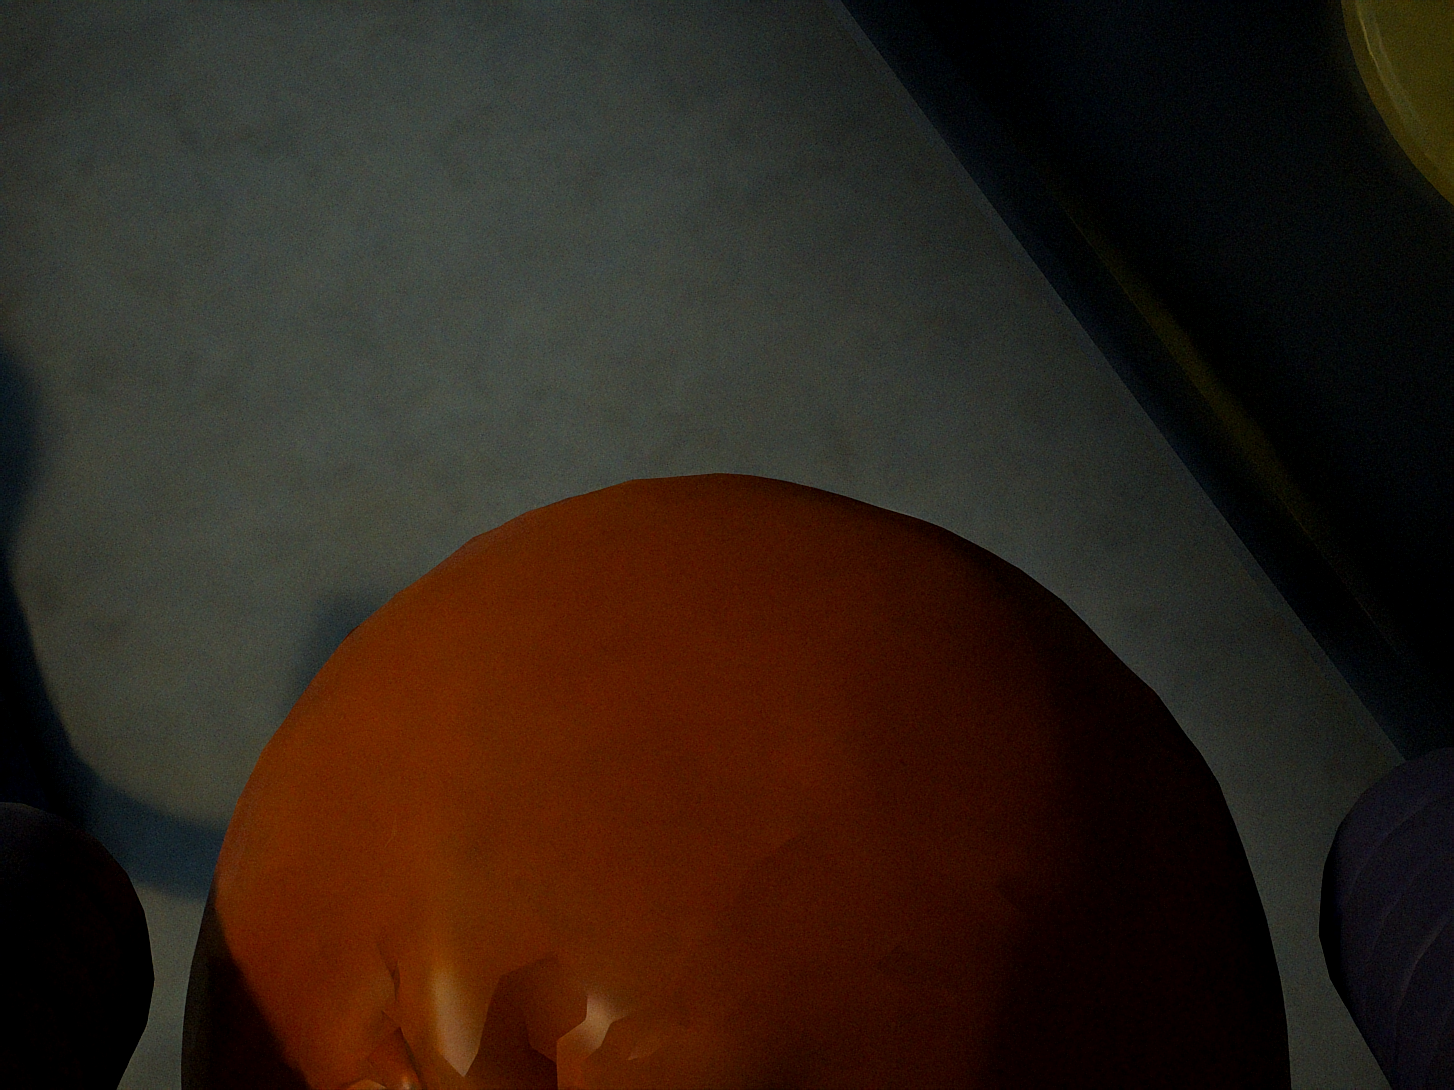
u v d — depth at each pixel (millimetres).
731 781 136
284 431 336
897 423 341
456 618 146
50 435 334
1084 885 139
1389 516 338
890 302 346
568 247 345
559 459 337
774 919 133
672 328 343
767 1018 131
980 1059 134
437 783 140
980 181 327
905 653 142
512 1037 132
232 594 330
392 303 341
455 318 341
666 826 135
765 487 156
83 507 332
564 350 341
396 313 341
